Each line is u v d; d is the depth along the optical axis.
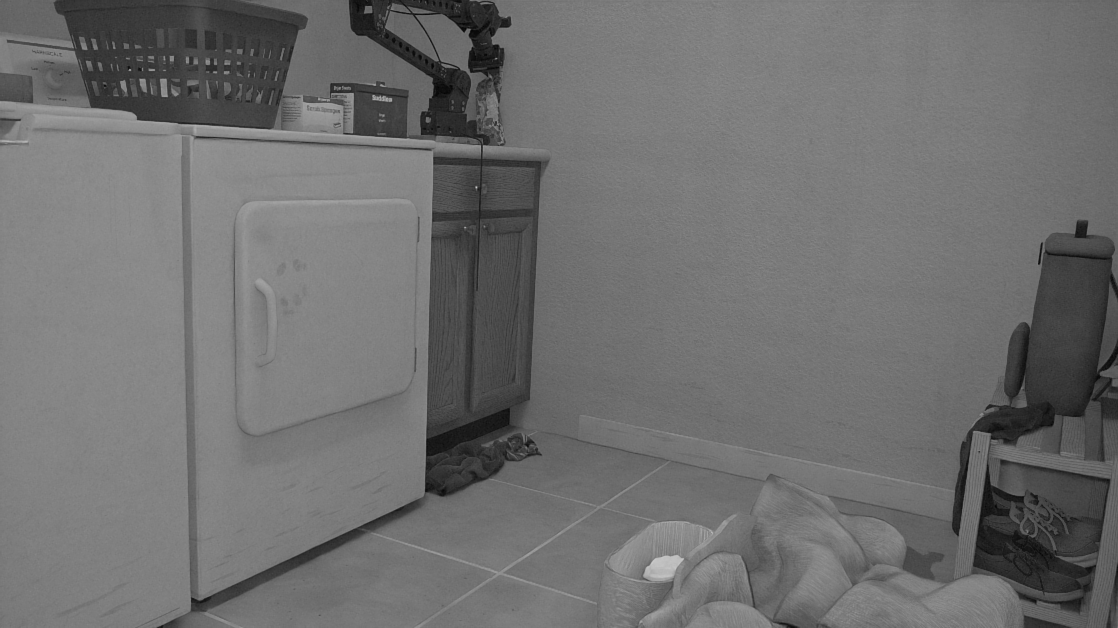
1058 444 2.261
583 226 2.845
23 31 2.045
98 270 1.435
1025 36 2.185
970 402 2.351
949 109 2.288
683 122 2.640
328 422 1.968
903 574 0.666
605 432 2.885
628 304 2.802
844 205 2.446
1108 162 2.133
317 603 1.804
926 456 2.422
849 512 2.436
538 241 2.932
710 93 2.590
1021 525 1.939
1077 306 1.922
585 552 2.105
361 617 1.760
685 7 2.594
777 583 0.706
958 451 2.380
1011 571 1.785
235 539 1.781
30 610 1.408
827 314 2.505
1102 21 2.104
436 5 2.435
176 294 1.567
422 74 3.075
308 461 1.930
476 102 2.793
